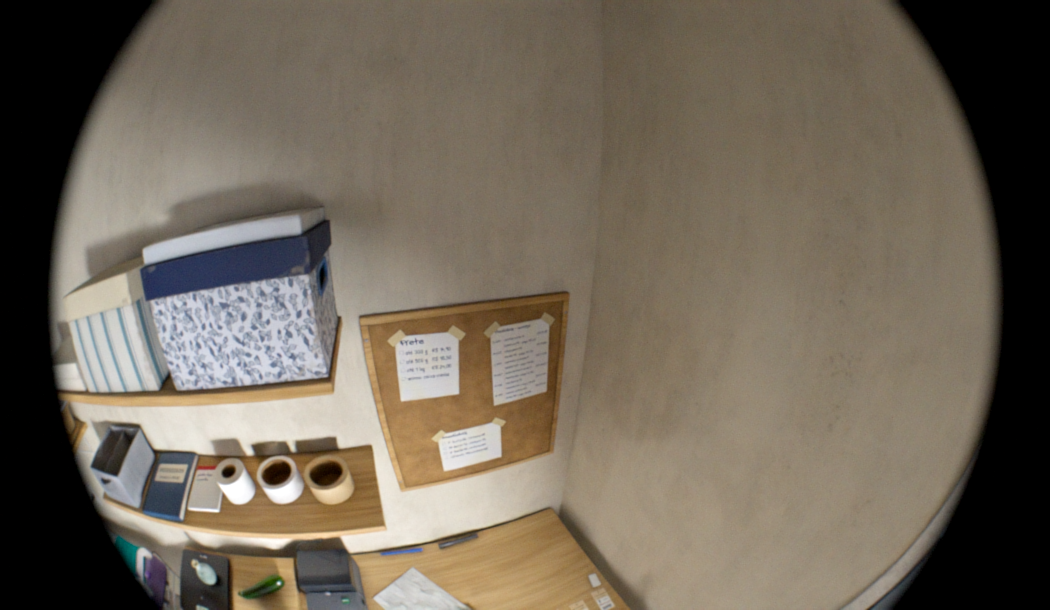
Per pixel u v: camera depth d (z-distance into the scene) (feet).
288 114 1.302
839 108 0.713
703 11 1.135
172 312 0.769
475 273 2.143
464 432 2.448
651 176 1.869
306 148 1.431
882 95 0.474
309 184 1.510
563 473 3.262
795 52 0.790
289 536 1.236
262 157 1.313
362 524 1.480
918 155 0.411
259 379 1.048
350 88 1.421
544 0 1.656
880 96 0.487
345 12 1.191
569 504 3.293
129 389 0.638
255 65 1.060
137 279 0.668
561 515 3.505
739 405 1.446
